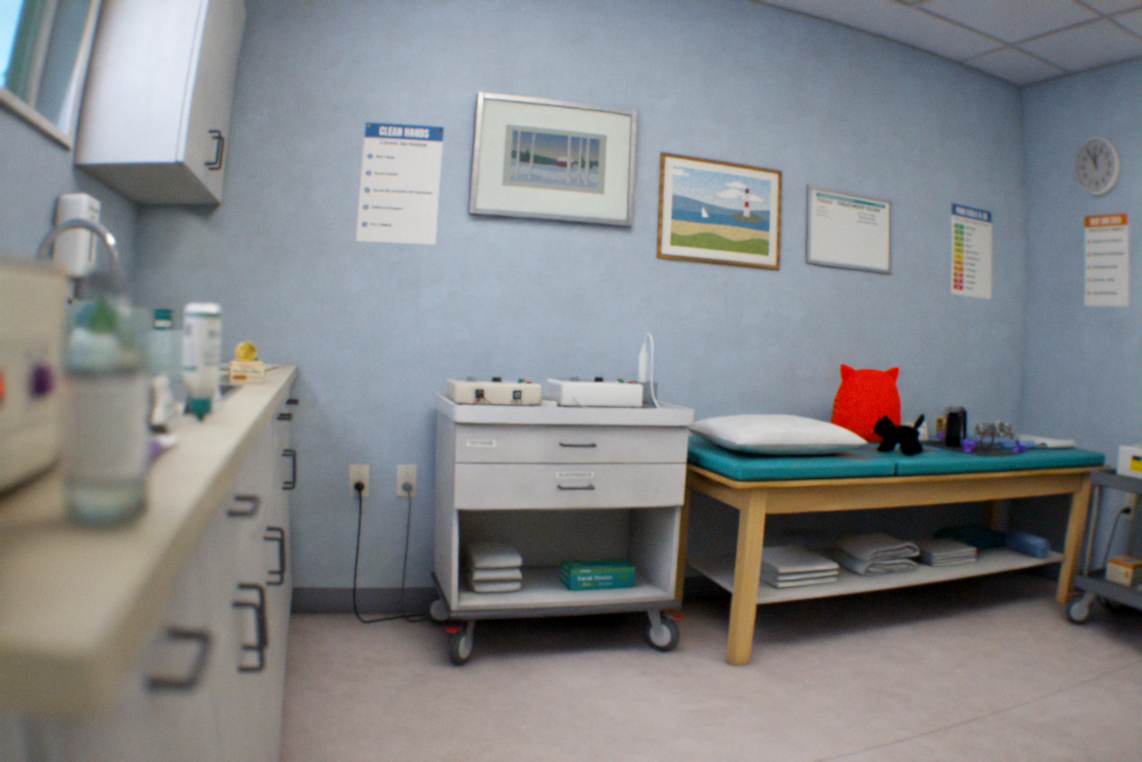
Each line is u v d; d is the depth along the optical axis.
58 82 1.607
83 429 0.496
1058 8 2.571
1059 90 3.338
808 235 3.264
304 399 2.760
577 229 2.991
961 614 3.036
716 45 3.084
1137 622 2.751
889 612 3.098
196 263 2.600
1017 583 3.435
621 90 2.988
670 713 2.207
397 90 2.746
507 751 1.941
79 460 0.498
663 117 3.047
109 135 1.755
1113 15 2.461
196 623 0.732
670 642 2.665
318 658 2.421
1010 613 3.011
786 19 3.167
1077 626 2.785
